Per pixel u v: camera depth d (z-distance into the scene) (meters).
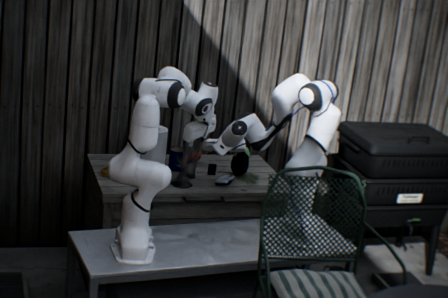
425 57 4.115
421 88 4.180
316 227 2.951
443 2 4.017
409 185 3.737
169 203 3.386
